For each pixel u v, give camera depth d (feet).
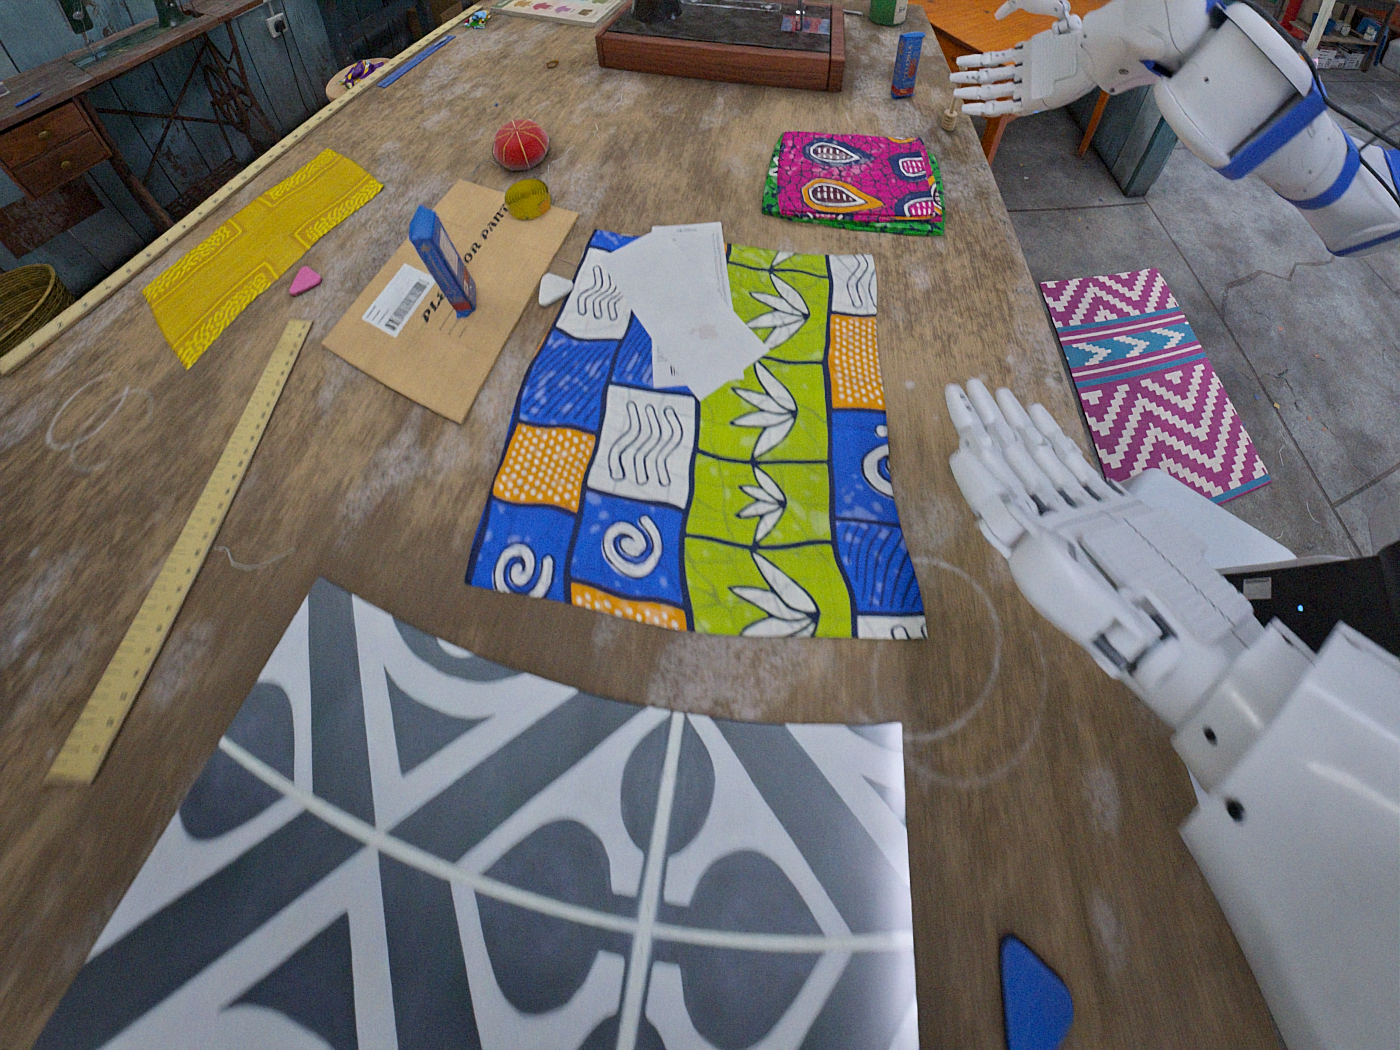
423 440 0.636
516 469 0.659
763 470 0.789
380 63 4.071
